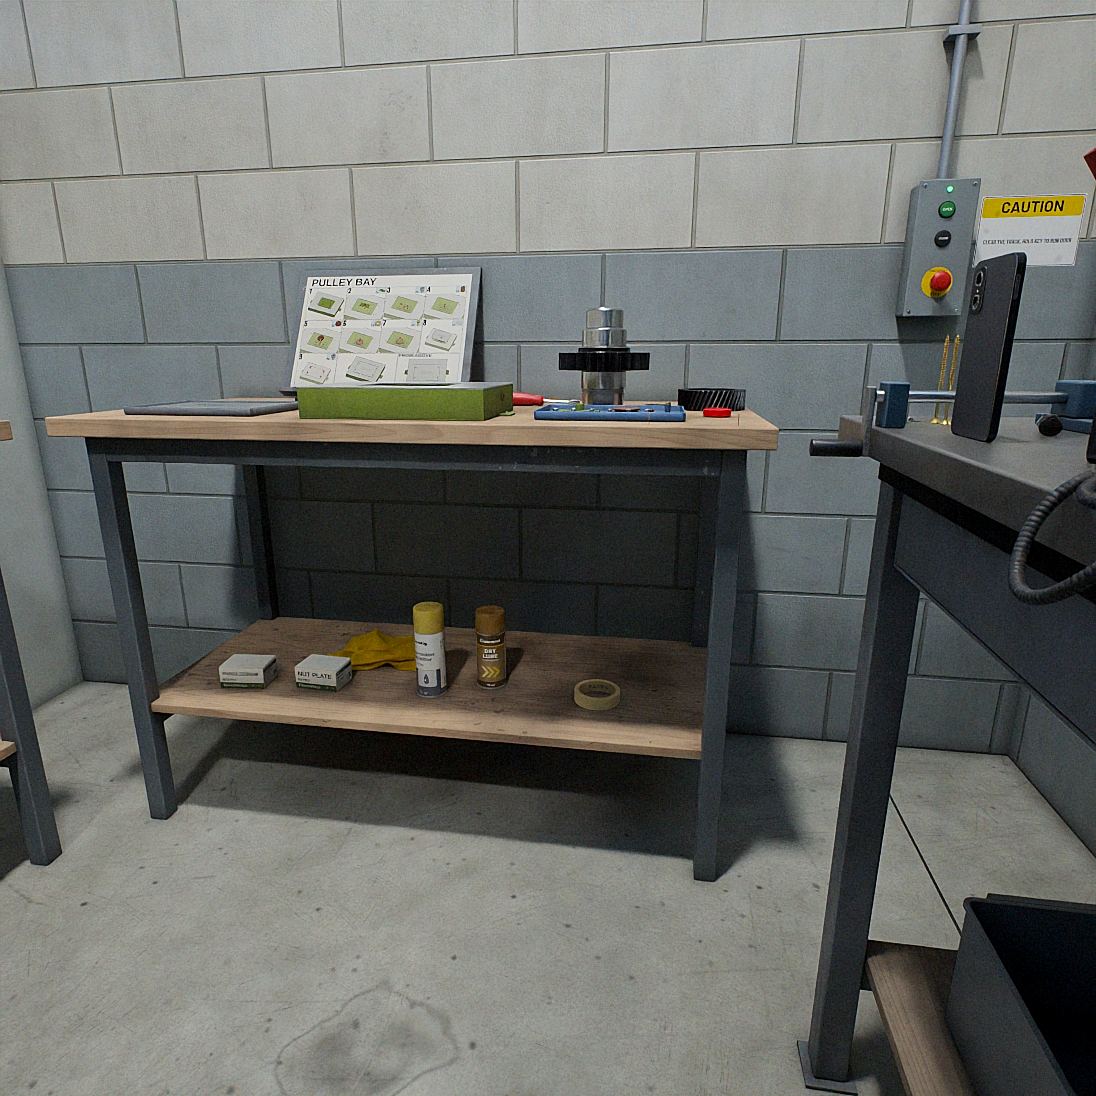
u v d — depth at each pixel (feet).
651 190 5.212
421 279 5.579
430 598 6.389
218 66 5.477
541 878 4.533
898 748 6.018
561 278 5.478
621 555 5.989
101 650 7.145
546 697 4.966
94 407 6.433
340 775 5.645
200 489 6.478
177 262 5.945
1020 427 2.301
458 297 5.495
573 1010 3.622
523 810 5.209
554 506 5.972
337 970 3.859
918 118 4.825
